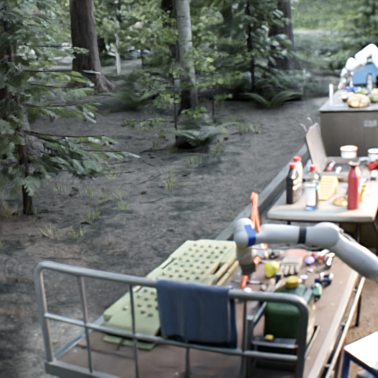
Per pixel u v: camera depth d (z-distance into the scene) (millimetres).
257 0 10400
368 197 2980
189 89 9651
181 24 9645
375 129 4524
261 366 1747
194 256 2651
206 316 1575
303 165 6494
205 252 2686
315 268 2486
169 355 1924
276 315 1723
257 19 10460
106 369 1865
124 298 2279
